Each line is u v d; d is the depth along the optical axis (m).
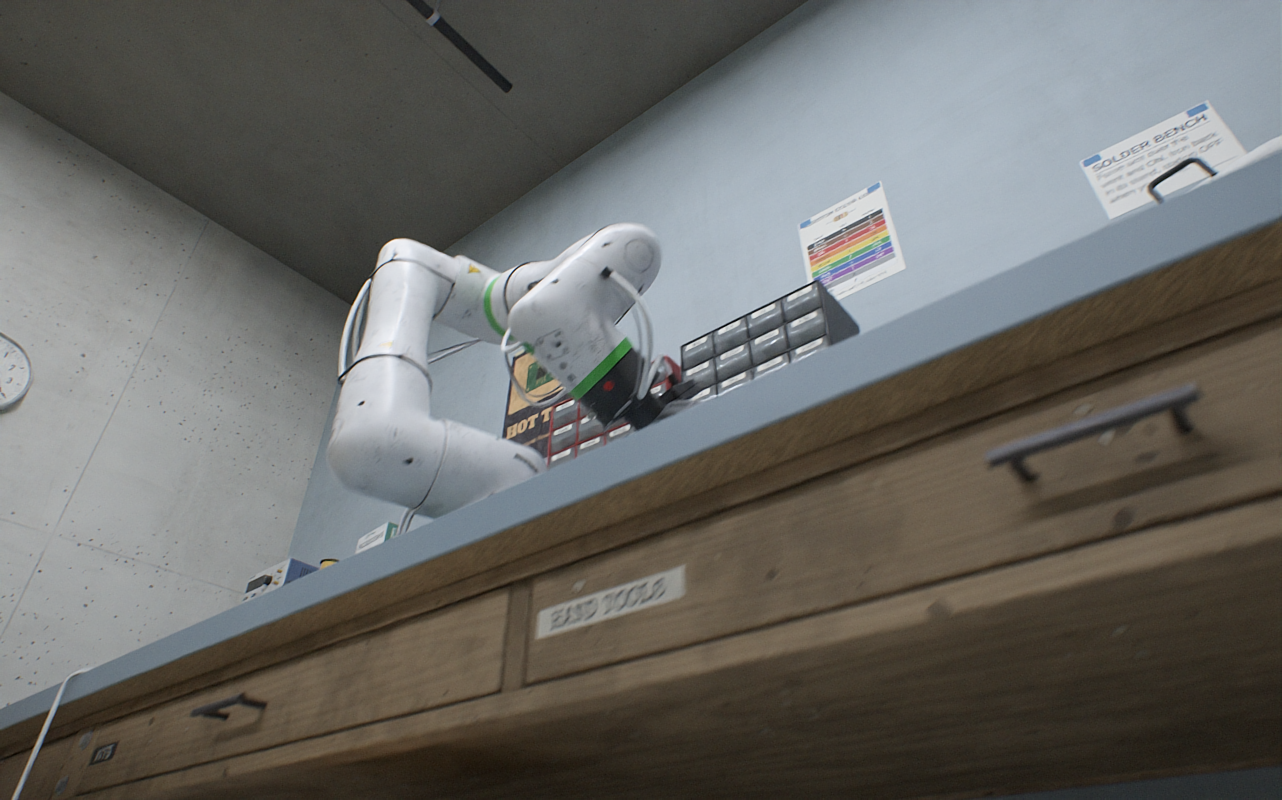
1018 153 1.540
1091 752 0.816
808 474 0.561
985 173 1.569
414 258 1.276
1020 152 1.538
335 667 0.825
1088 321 0.454
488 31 2.381
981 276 1.457
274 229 3.027
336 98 2.563
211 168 2.786
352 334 3.326
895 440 0.529
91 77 2.487
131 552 2.323
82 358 2.419
